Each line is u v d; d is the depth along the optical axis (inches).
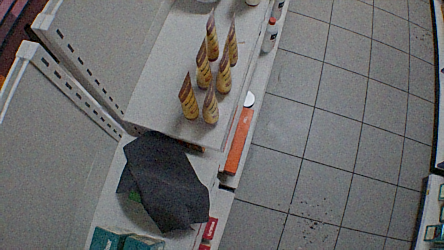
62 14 18.58
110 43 26.85
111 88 29.97
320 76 72.34
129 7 27.96
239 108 49.21
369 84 71.87
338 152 67.23
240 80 35.93
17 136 17.56
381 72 72.85
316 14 77.47
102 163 32.64
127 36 29.77
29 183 19.96
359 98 70.82
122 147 35.41
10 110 16.27
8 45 76.23
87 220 31.87
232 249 61.69
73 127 24.77
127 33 29.54
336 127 68.83
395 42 75.55
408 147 67.35
